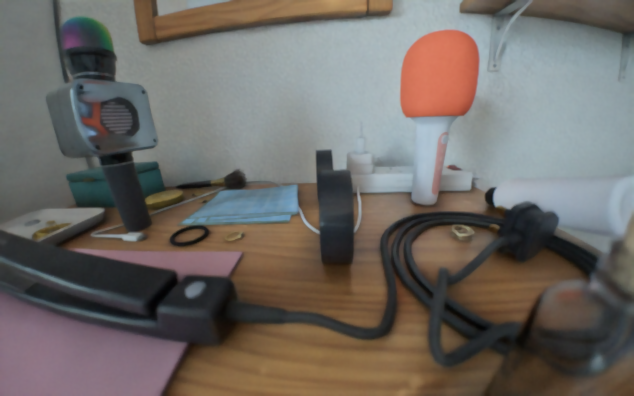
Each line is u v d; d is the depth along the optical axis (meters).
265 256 0.195
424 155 0.267
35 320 0.112
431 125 0.250
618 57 0.318
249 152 0.456
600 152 0.387
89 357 0.095
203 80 0.412
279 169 0.464
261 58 0.390
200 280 0.120
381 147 0.430
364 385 0.091
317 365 0.101
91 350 0.100
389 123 0.412
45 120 0.378
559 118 0.376
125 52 0.401
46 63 0.365
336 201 0.143
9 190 0.311
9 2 0.258
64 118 0.177
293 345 0.112
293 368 0.100
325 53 0.379
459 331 0.112
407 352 0.104
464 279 0.151
